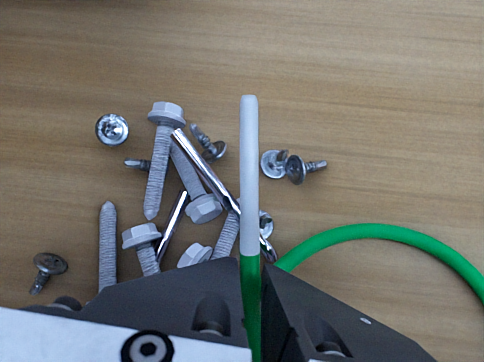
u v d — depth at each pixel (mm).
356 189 160
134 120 168
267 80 171
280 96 169
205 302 77
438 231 155
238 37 176
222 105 169
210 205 144
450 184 159
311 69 172
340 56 173
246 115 100
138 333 54
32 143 167
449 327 148
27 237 158
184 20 178
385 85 169
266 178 162
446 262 149
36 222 159
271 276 107
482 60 171
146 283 79
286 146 164
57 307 59
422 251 154
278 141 165
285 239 156
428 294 150
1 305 153
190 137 166
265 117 167
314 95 169
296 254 133
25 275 155
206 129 167
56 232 158
